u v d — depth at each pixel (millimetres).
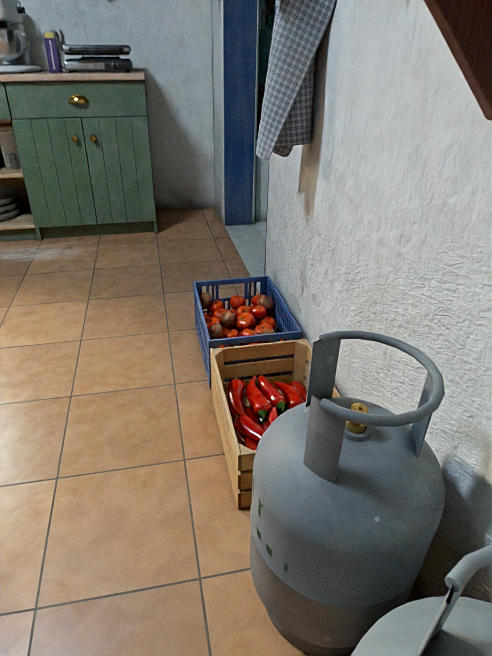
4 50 2110
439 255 729
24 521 1027
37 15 2373
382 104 852
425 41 703
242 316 1600
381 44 830
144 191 2523
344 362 1159
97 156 2375
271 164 1641
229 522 1039
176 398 1411
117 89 2232
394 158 831
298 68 1064
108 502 1079
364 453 623
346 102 1000
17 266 2251
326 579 616
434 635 434
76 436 1263
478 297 649
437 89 687
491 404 642
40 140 2275
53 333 1722
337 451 566
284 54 1052
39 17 2380
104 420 1321
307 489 607
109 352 1620
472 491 700
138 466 1176
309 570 622
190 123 2831
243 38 2299
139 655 798
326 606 652
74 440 1250
